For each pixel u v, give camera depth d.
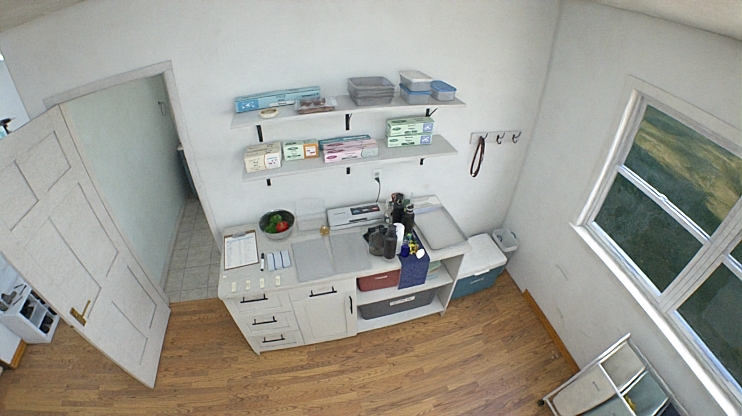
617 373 1.440
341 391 1.969
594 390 1.324
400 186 2.239
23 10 0.597
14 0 0.462
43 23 0.841
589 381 1.371
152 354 1.885
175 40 1.209
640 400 1.223
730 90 0.741
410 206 1.887
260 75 1.487
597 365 1.298
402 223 1.943
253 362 2.097
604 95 1.499
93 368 1.744
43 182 1.029
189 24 1.187
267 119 1.411
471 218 2.699
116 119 1.973
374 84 1.671
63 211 1.191
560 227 2.122
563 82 1.815
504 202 2.705
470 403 1.873
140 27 1.093
